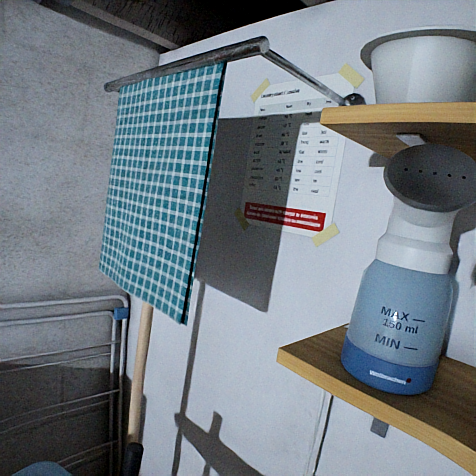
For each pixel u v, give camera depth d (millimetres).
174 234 460
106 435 1056
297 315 584
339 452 513
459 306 409
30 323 836
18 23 696
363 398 303
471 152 344
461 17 416
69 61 786
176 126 465
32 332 842
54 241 846
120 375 1000
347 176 529
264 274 641
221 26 956
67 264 880
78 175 858
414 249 306
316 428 490
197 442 764
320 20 573
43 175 799
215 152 760
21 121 740
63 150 821
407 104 287
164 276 473
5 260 770
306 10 595
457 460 246
